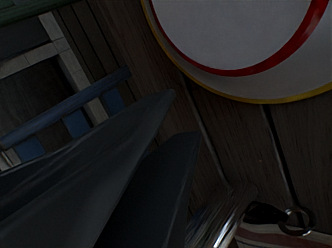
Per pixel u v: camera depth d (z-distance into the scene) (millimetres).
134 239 82
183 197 86
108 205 62
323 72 191
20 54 1568
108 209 61
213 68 209
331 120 222
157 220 82
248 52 184
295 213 304
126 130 81
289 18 157
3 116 1479
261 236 354
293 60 178
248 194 307
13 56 1532
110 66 1616
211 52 202
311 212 277
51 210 51
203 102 300
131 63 339
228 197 311
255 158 296
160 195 89
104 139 84
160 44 283
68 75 1790
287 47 167
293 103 234
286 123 249
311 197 276
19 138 546
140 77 343
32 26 1590
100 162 62
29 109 1573
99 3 318
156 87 334
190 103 313
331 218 275
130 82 1575
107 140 82
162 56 300
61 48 1730
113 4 304
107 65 1627
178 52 224
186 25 203
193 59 216
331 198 262
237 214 288
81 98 622
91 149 83
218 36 191
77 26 1607
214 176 357
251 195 308
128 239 84
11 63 1525
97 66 1699
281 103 241
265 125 265
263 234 350
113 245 86
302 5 149
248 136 286
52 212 51
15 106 1522
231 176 337
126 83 1605
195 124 326
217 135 314
